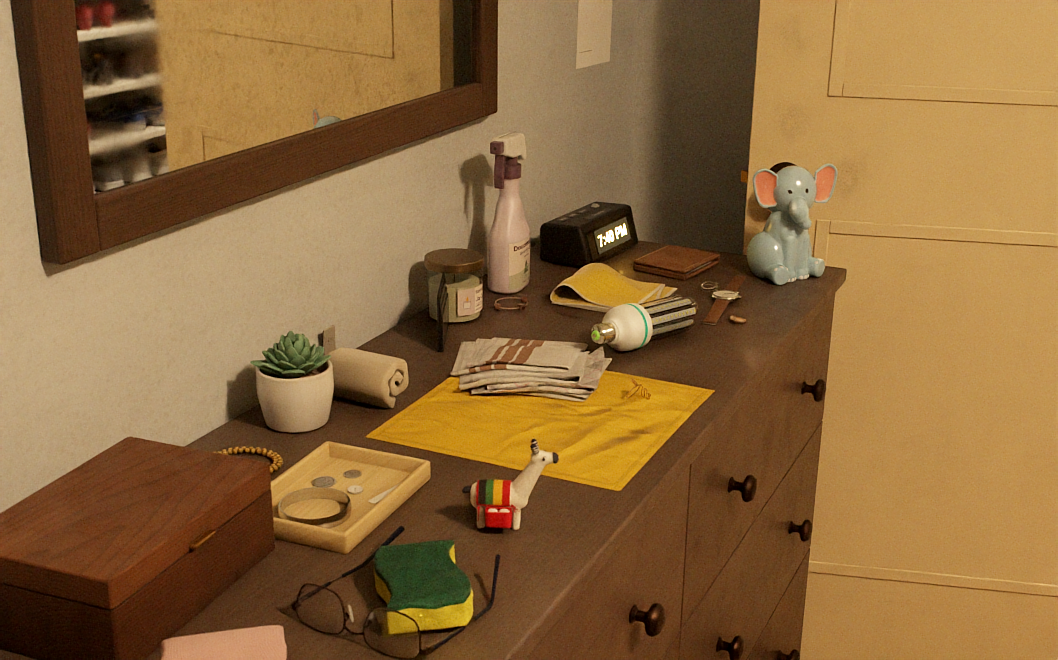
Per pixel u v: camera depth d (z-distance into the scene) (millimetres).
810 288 1935
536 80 2062
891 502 2297
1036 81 2022
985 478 2253
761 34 2069
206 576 1086
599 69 2287
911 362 2206
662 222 2523
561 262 2018
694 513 1503
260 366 1413
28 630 1013
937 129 2072
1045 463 2225
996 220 2103
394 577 1089
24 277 1166
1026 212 2091
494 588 1109
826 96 2084
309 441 1406
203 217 1377
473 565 1165
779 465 1873
